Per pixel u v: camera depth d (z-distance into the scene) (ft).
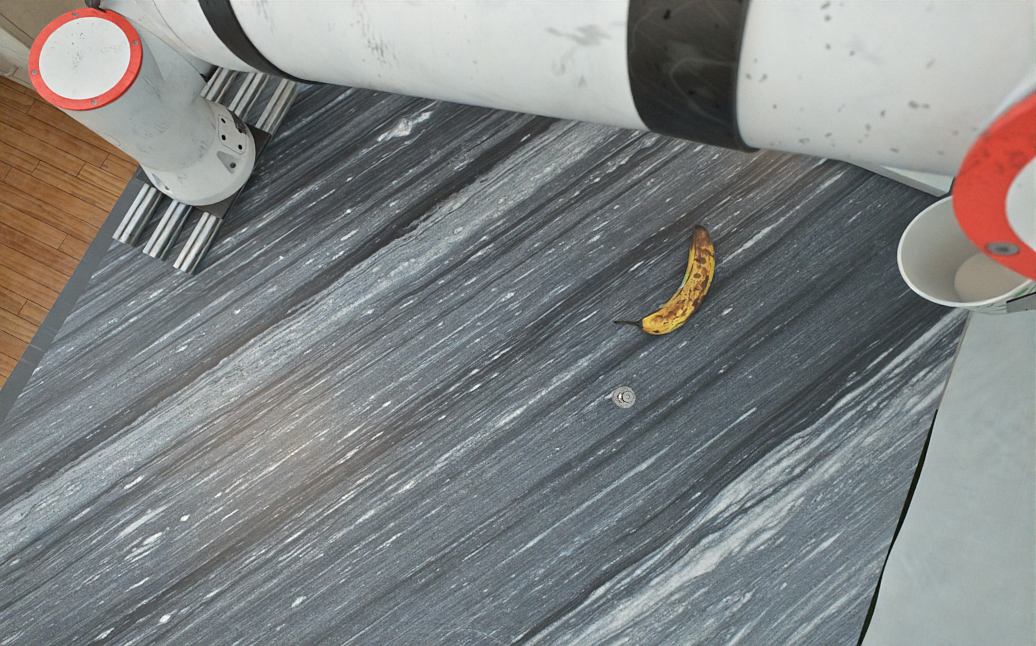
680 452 2.354
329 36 0.624
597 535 2.299
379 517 2.314
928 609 1.998
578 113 0.529
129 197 2.562
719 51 0.379
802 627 2.238
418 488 2.333
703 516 2.310
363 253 2.504
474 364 2.419
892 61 0.329
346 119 2.612
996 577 1.807
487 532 2.303
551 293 2.470
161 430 2.376
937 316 2.447
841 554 2.284
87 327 2.452
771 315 2.450
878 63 0.334
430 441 2.365
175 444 2.366
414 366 2.418
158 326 2.451
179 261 2.431
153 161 2.142
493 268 2.490
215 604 2.260
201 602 2.261
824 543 2.291
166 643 2.236
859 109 0.362
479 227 2.522
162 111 1.956
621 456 2.352
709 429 2.369
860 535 2.296
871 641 2.189
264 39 0.708
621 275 2.483
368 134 2.599
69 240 5.416
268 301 2.468
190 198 2.385
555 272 2.486
